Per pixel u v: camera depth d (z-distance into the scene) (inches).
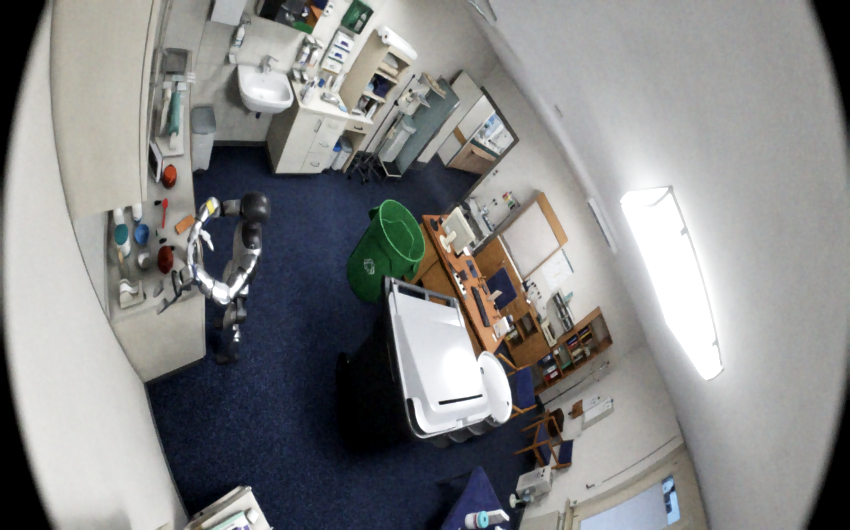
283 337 78.43
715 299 18.69
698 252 20.94
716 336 19.92
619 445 101.21
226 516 27.00
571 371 170.57
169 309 30.44
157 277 28.37
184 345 40.73
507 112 183.71
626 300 153.12
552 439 149.97
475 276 139.80
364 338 105.18
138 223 26.54
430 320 73.09
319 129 101.19
